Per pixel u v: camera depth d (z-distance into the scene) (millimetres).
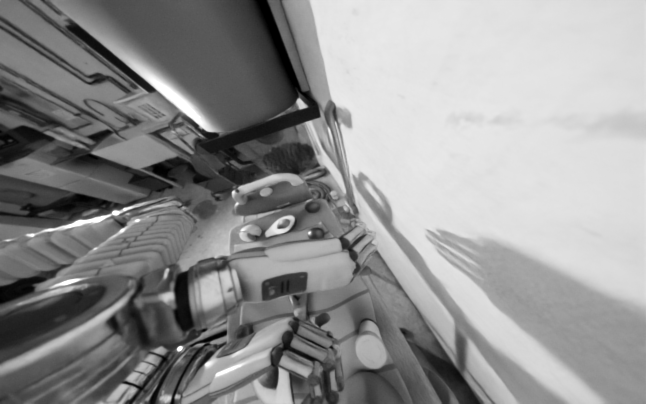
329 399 175
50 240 228
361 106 217
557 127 69
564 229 86
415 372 238
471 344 327
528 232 104
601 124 59
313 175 1164
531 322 144
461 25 80
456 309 299
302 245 150
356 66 179
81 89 1429
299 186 472
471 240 159
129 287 100
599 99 57
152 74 286
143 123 1726
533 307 133
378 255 1095
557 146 72
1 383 60
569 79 60
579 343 113
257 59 304
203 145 383
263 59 312
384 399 197
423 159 159
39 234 243
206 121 380
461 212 150
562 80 62
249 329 308
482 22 73
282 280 137
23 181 1634
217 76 290
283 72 366
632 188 60
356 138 298
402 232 348
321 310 311
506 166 95
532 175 86
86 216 2252
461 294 245
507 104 80
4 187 1556
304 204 491
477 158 109
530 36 63
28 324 74
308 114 390
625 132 56
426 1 88
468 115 99
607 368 104
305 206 442
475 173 116
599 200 69
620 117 55
